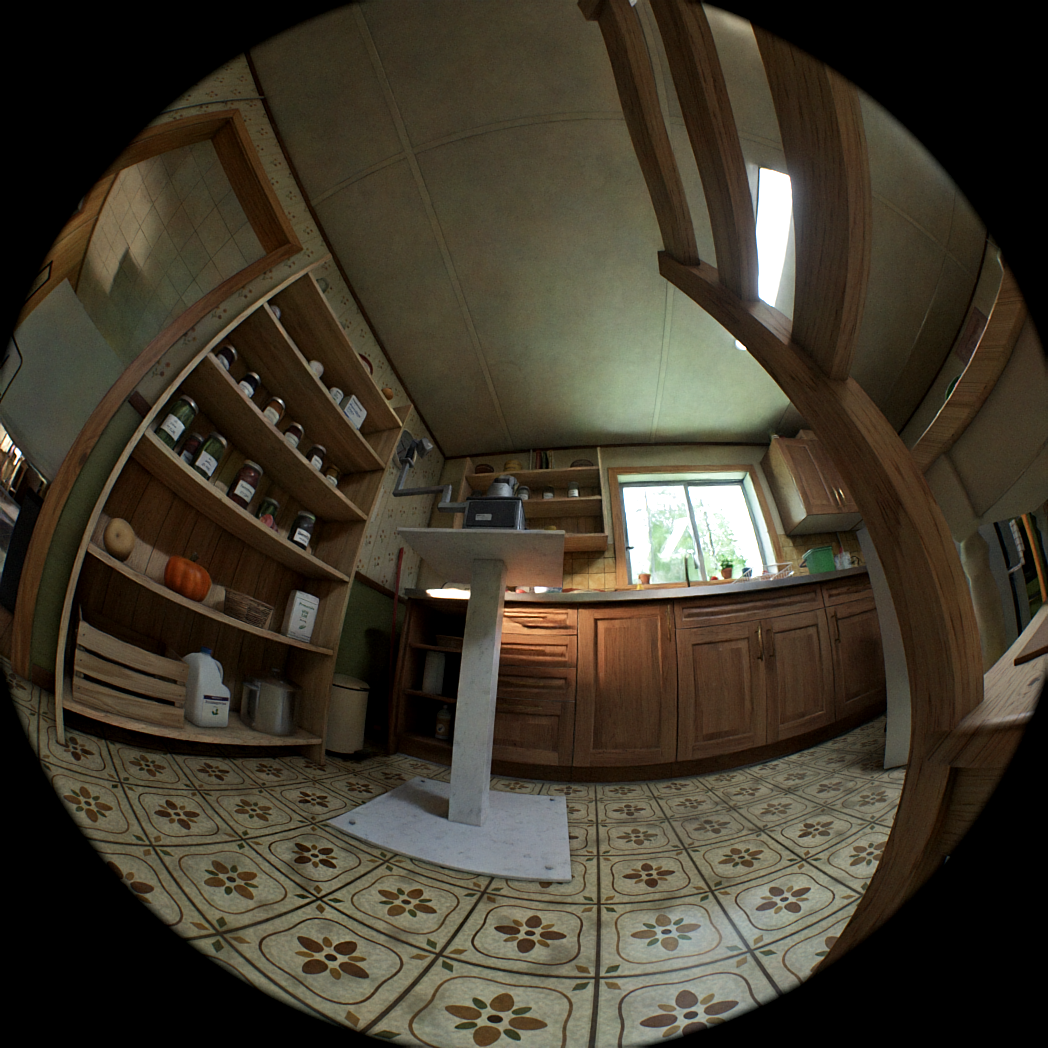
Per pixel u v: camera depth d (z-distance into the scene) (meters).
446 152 0.736
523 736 1.135
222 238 0.765
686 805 0.665
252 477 0.757
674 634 1.234
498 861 0.416
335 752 0.921
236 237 0.813
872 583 0.601
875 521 0.093
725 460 2.284
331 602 1.130
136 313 0.803
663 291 1.363
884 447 0.085
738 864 0.263
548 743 1.102
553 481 2.351
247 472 0.738
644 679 1.166
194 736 0.354
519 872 0.373
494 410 2.323
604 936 0.156
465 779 0.676
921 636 0.053
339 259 1.197
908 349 0.901
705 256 1.108
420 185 0.886
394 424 1.590
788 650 1.041
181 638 0.551
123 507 0.383
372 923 0.139
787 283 1.058
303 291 0.853
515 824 0.626
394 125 0.541
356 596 1.586
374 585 1.746
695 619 1.244
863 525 1.603
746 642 1.132
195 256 0.760
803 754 0.751
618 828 0.590
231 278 0.616
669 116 0.449
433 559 1.073
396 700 1.310
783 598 1.174
